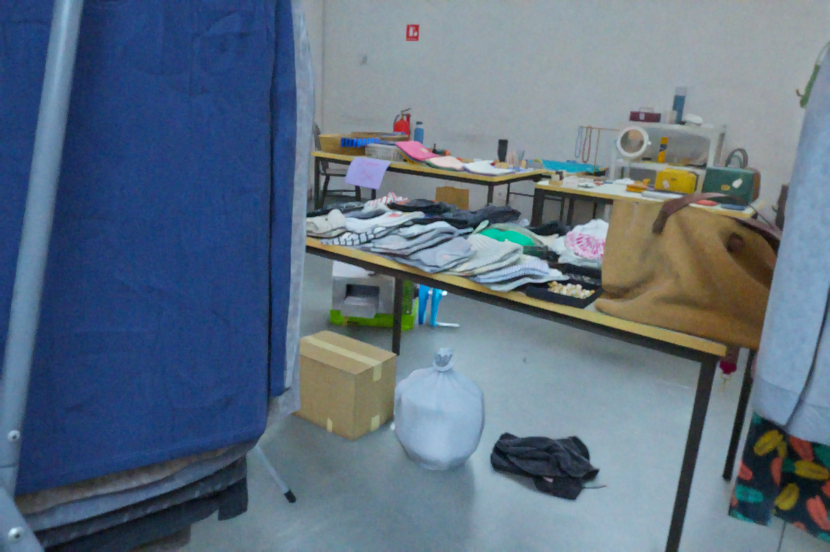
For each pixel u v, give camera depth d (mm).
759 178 3666
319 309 3774
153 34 770
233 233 892
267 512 1995
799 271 1035
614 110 5287
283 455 2300
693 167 4746
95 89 749
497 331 3590
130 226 813
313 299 3938
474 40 5873
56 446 828
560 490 2169
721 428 2667
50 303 782
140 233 823
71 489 901
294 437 2419
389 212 2490
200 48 806
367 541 1895
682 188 3773
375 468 2254
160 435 909
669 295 1567
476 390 2285
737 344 1507
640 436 2567
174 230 852
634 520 2057
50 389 806
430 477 2221
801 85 4521
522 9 5558
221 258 892
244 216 894
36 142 632
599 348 3433
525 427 2586
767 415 1106
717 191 3566
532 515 2053
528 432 2549
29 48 704
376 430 2500
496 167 4505
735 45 4702
